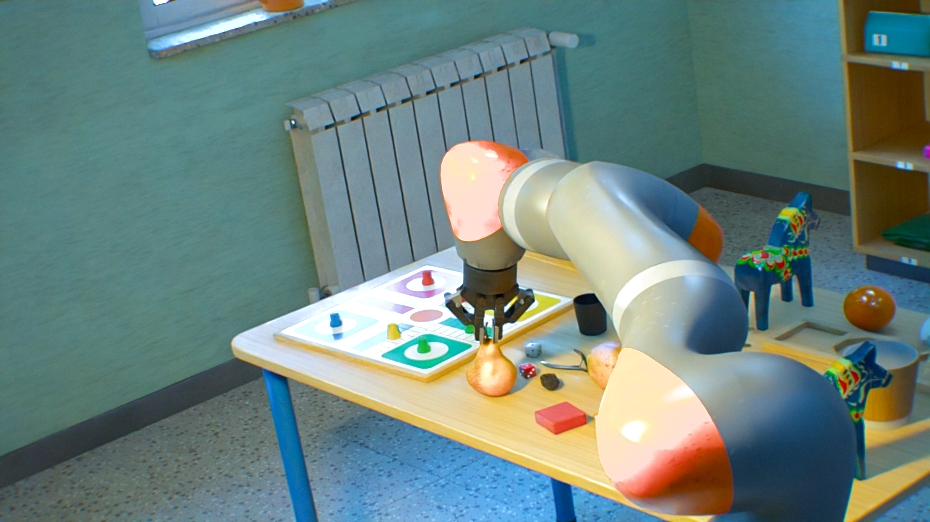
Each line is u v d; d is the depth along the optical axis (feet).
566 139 15.978
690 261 6.183
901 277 15.042
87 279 13.368
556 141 15.716
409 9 14.798
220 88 13.747
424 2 14.886
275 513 12.403
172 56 13.387
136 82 13.234
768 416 5.407
